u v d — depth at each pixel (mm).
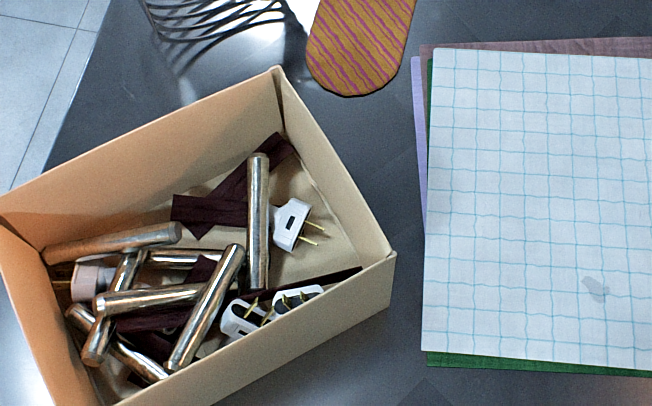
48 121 1608
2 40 1689
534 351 546
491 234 581
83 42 1683
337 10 666
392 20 661
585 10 664
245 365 496
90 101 638
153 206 595
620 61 637
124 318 514
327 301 469
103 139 624
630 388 539
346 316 524
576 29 656
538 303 559
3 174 1562
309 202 595
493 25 660
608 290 562
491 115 620
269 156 583
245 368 502
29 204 504
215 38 660
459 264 572
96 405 504
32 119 1610
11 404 543
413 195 599
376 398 539
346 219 542
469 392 540
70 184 510
